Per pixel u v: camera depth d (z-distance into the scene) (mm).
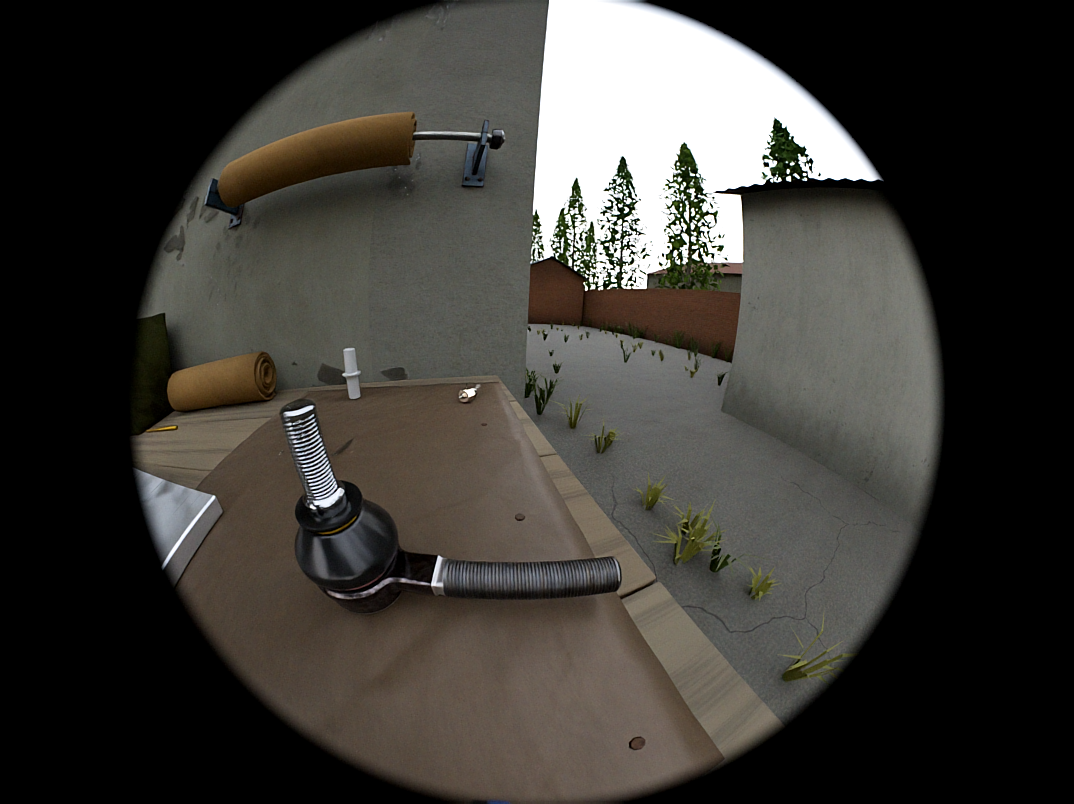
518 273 469
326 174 228
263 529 103
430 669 66
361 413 299
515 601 106
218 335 271
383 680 55
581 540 147
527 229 444
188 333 219
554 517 166
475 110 311
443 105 286
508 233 436
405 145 233
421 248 397
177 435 140
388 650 69
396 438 251
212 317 251
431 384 430
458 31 169
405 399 357
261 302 306
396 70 198
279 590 72
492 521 160
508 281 469
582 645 84
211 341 264
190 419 190
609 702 55
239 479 133
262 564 80
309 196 274
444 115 298
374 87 206
